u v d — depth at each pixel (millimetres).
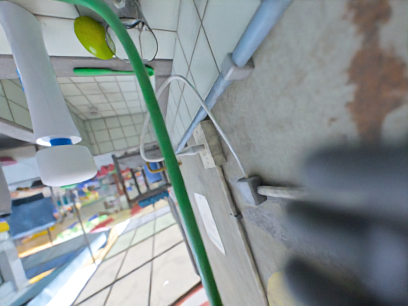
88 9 232
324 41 111
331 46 108
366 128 104
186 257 2789
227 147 294
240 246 399
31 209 1528
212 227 607
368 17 89
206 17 211
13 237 1454
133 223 7002
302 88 135
